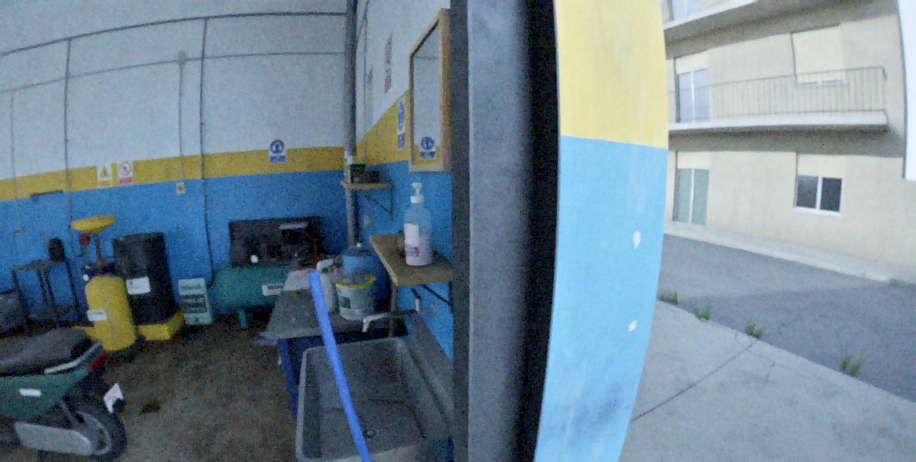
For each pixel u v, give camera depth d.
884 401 1.252
